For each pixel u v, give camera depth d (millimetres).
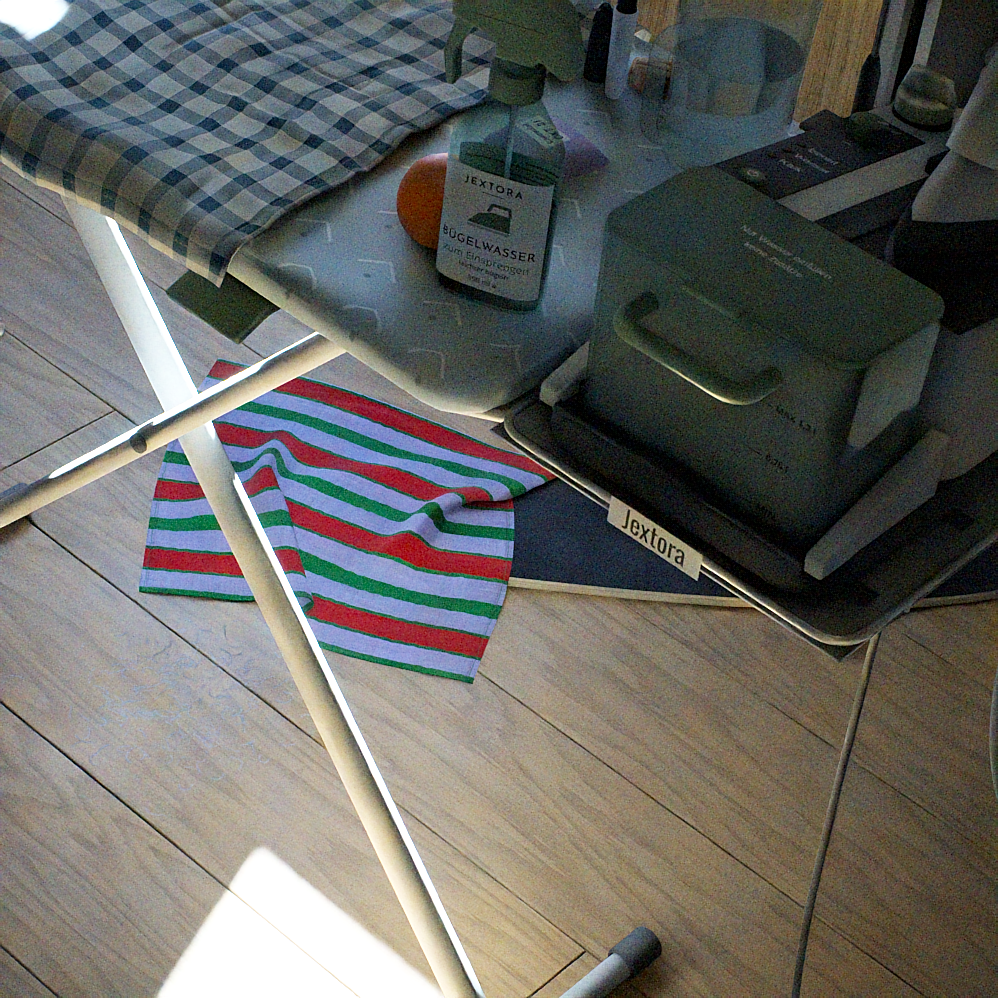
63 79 1855
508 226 1665
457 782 2608
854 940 2508
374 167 1821
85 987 2372
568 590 2831
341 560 2821
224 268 1724
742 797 2633
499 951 2452
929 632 2849
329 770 2602
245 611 2761
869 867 2581
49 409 2977
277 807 2558
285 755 2611
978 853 2611
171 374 2221
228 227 1739
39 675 2660
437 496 2903
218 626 2740
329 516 2867
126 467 2916
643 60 1915
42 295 3135
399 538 2826
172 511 2865
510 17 1586
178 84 1866
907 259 1545
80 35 1898
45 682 2653
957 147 1545
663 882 2537
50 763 2571
